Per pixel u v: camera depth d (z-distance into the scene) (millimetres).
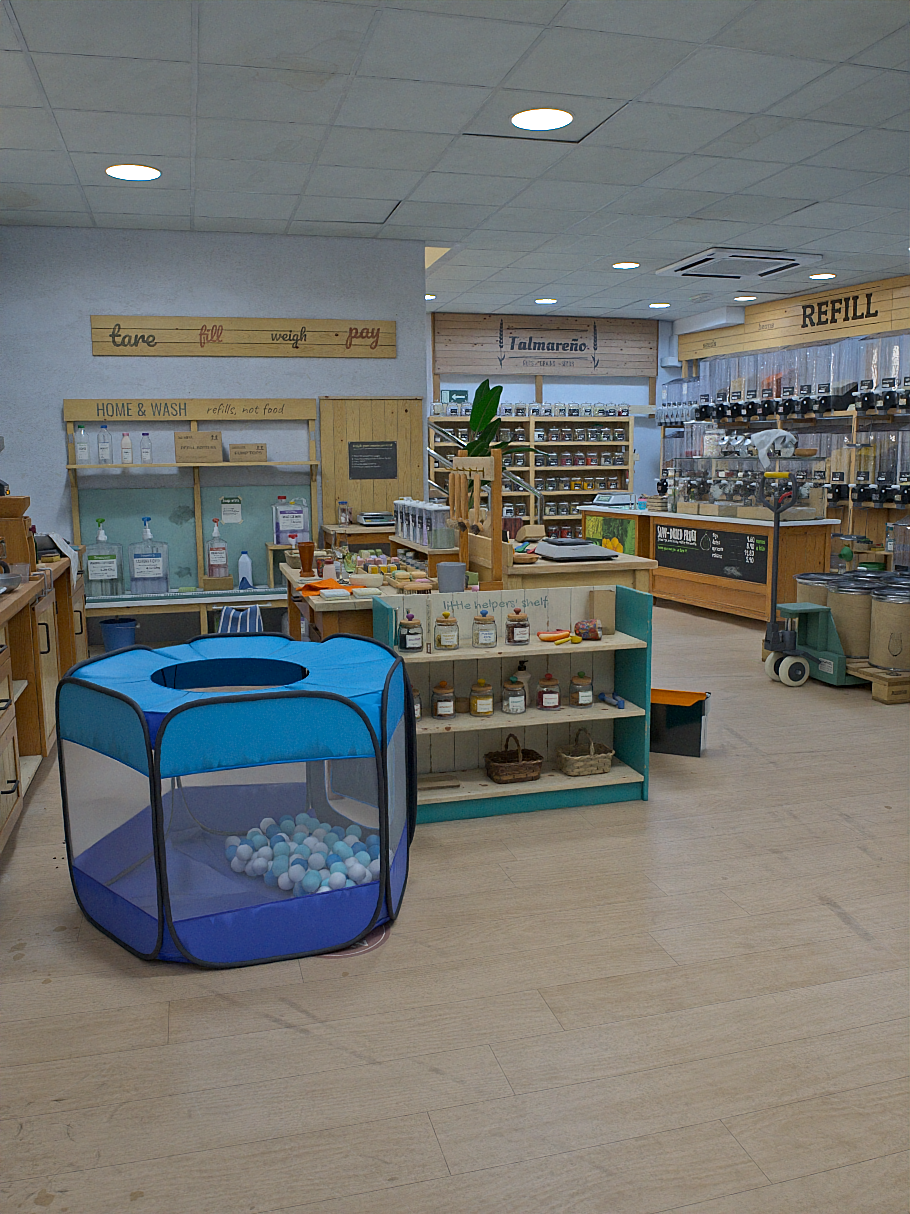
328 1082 2041
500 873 3085
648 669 3640
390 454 6799
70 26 3244
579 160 4876
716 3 3146
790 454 7043
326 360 6611
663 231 6441
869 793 3759
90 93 3859
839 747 4362
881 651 5277
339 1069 2086
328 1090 2014
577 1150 1826
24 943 2643
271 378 6534
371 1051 2151
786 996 2345
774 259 7220
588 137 4513
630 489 10512
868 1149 1805
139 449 6379
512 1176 1760
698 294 8974
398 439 6802
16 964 2529
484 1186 1735
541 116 4221
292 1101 1979
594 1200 1696
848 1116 1901
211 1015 2295
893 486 7715
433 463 9907
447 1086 2025
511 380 10358
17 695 3690
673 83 3850
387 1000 2358
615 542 9080
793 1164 1773
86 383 6235
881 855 3170
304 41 3422
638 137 4519
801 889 2932
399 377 6757
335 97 3974
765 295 9031
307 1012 2308
